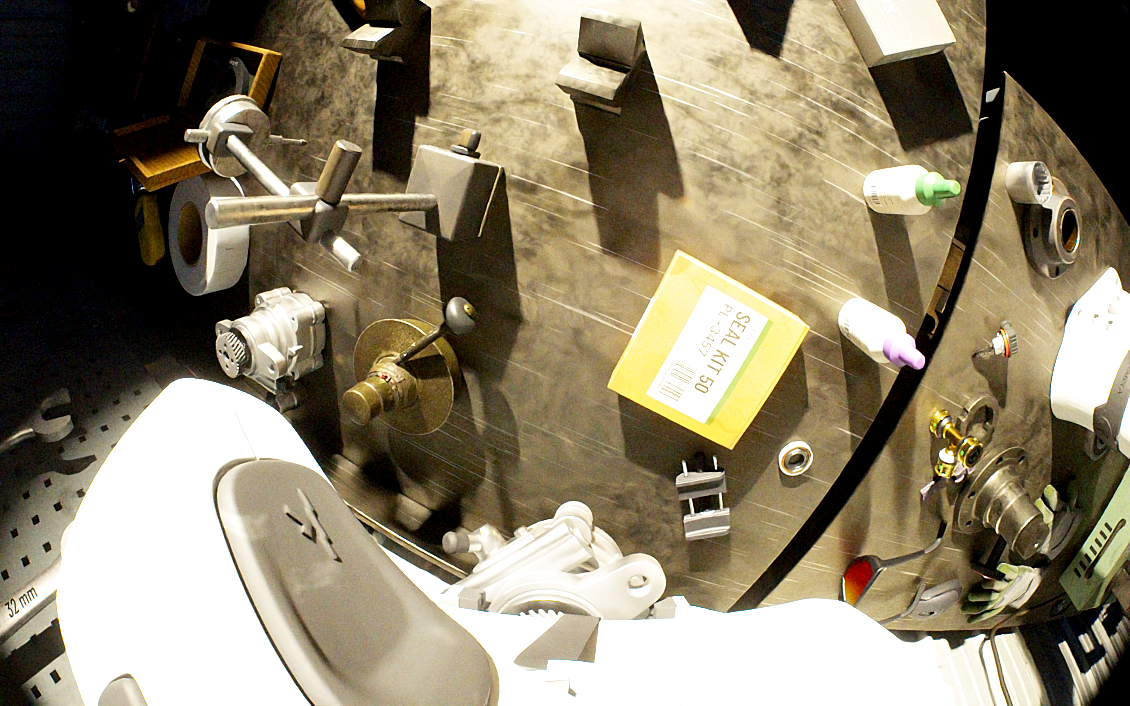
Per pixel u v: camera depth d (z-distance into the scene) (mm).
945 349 301
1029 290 256
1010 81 216
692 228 310
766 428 325
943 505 323
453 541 177
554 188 329
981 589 305
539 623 111
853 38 241
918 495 332
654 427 349
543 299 349
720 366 293
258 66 368
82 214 597
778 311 275
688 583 376
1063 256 204
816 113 266
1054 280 239
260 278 433
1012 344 248
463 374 383
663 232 316
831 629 83
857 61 245
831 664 64
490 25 311
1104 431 146
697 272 284
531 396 370
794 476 326
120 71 480
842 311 286
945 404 309
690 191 305
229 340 311
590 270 335
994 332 279
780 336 278
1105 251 193
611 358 346
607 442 362
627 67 267
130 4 394
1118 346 146
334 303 406
